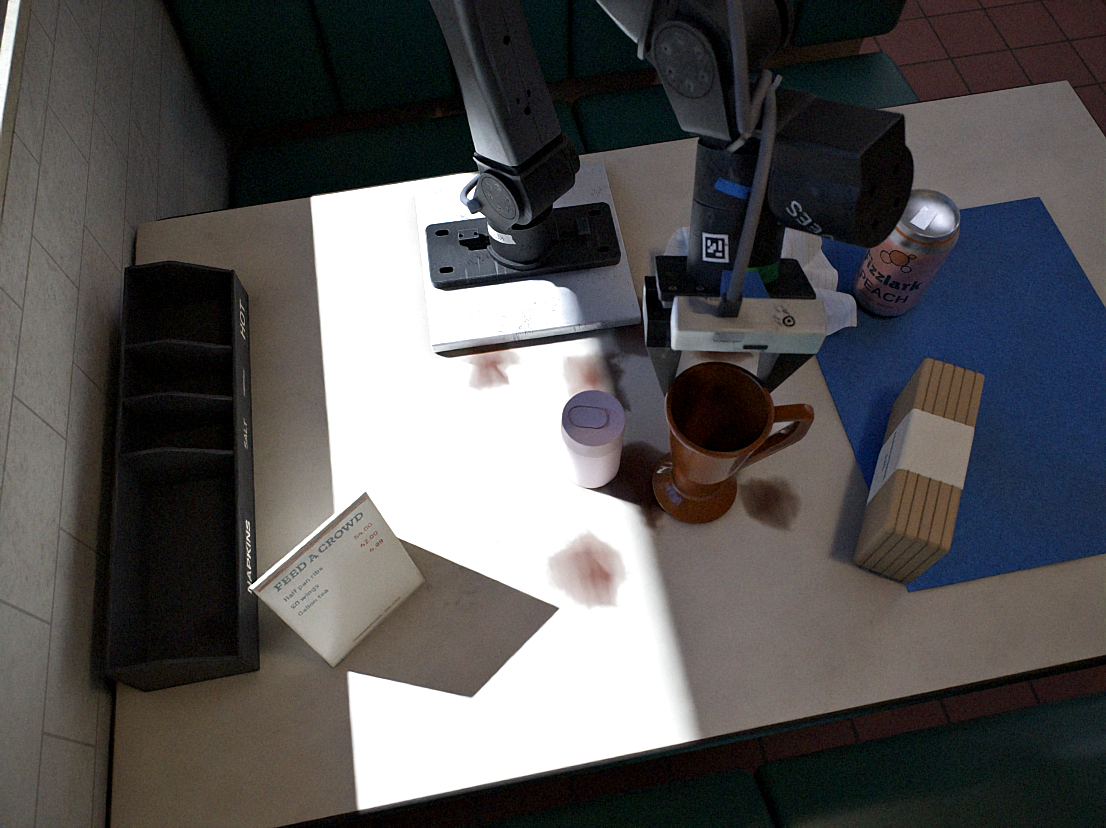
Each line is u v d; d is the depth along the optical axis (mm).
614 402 704
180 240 902
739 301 501
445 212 894
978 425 784
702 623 707
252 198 1301
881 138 463
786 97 513
